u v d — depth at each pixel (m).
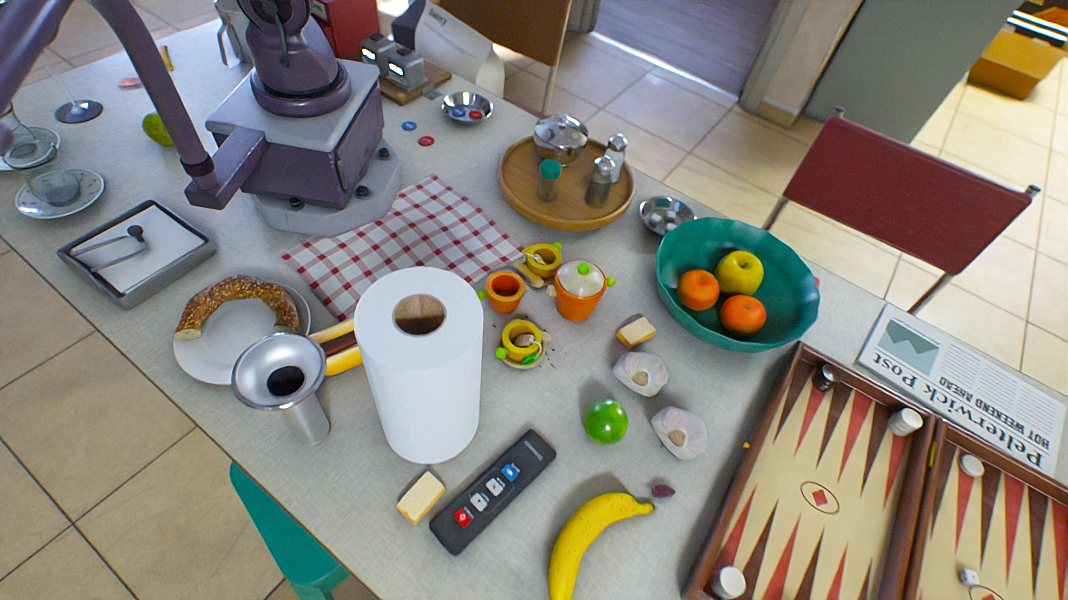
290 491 0.600
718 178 2.233
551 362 0.740
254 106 0.729
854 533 0.632
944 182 1.034
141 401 1.392
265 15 0.634
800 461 0.681
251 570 1.187
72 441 1.312
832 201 1.158
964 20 2.057
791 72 2.367
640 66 2.728
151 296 0.734
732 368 0.766
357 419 0.659
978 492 0.682
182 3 2.615
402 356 0.465
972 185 1.013
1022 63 2.822
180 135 0.566
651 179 1.008
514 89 2.473
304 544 0.846
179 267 0.747
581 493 0.634
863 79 2.377
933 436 0.704
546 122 0.922
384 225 0.861
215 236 0.810
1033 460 0.720
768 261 0.856
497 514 0.597
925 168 1.038
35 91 0.969
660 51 2.847
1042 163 2.582
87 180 0.836
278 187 0.776
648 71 2.709
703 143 2.374
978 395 0.776
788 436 0.701
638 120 2.429
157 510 1.240
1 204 0.803
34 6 0.345
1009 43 2.821
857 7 2.237
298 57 0.674
